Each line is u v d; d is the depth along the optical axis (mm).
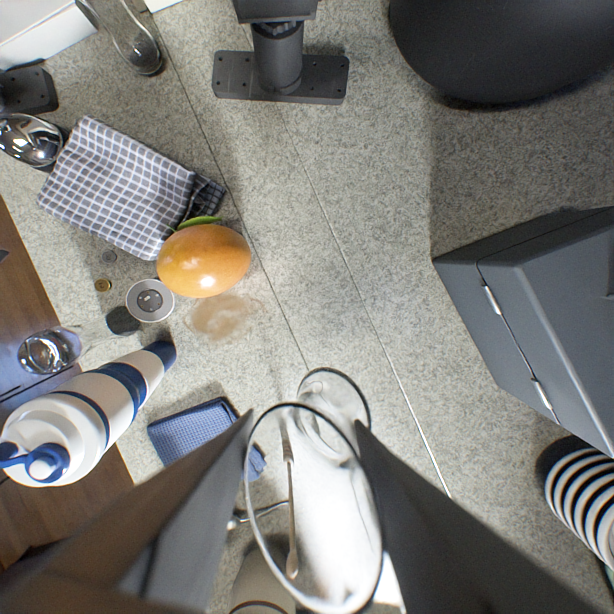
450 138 237
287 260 249
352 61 239
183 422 250
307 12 148
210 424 249
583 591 248
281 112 244
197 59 245
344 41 238
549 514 246
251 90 234
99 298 259
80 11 227
